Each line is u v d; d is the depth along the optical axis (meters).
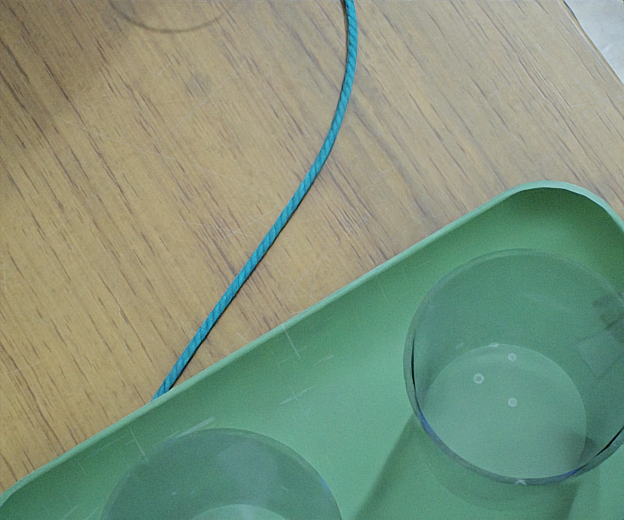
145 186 0.660
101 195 0.660
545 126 0.663
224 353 0.639
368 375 0.631
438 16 0.679
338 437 0.624
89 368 0.639
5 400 0.636
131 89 0.673
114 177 0.662
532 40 0.675
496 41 0.675
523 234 0.640
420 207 0.655
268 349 0.620
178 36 0.680
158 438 0.618
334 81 0.672
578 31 0.675
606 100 0.666
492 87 0.669
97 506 0.616
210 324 0.639
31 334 0.643
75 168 0.663
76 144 0.667
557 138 0.662
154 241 0.653
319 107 0.668
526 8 0.679
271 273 0.648
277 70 0.674
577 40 0.674
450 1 0.681
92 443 0.608
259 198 0.658
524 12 0.679
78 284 0.649
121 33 0.681
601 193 0.654
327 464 0.621
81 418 0.633
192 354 0.637
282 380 0.626
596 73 0.670
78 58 0.678
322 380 0.629
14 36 0.682
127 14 0.683
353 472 0.620
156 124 0.668
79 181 0.662
